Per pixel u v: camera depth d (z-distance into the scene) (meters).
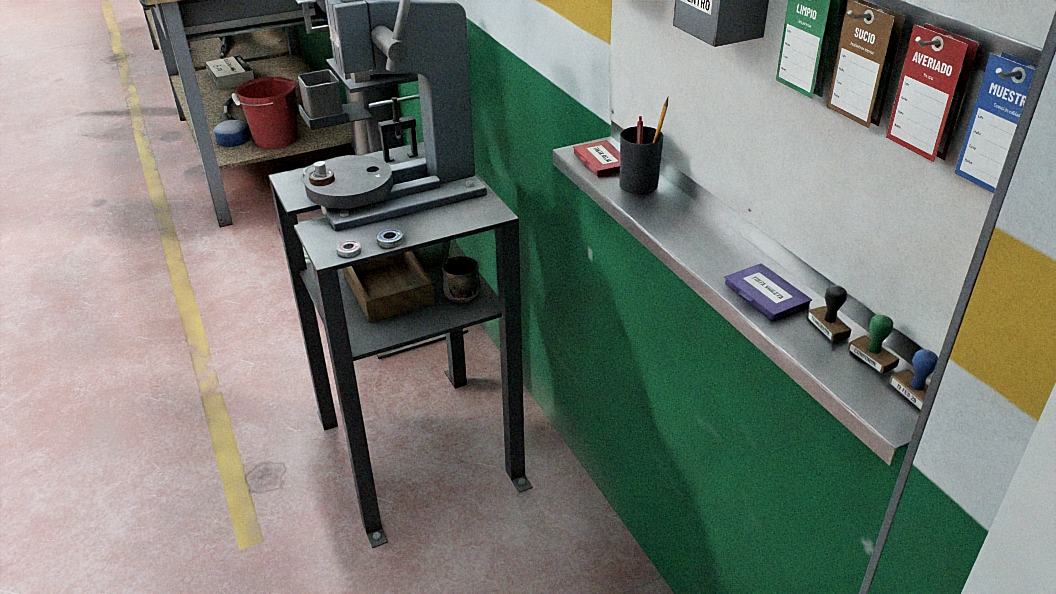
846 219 1.123
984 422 0.828
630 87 1.527
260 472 2.287
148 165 3.757
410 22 1.672
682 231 1.372
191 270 3.080
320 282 1.679
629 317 1.800
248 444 2.372
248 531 2.128
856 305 1.162
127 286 3.005
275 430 2.414
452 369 2.504
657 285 1.654
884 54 0.958
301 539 2.106
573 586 1.984
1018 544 0.830
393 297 1.923
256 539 2.107
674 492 1.826
